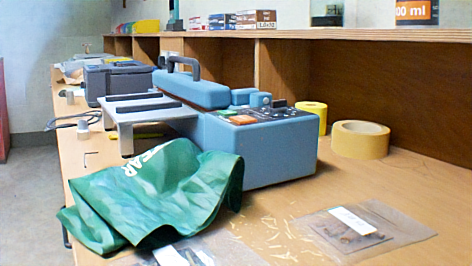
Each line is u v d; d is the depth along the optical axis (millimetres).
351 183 462
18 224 1878
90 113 989
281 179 466
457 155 475
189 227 357
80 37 3367
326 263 296
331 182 472
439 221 337
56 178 2556
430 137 521
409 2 452
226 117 487
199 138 639
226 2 1240
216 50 1250
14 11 3153
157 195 416
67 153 652
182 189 413
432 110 517
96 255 334
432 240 306
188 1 1573
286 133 459
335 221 350
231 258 320
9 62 3186
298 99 821
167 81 782
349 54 698
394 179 457
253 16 857
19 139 3283
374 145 536
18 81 3229
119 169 446
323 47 774
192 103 696
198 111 660
